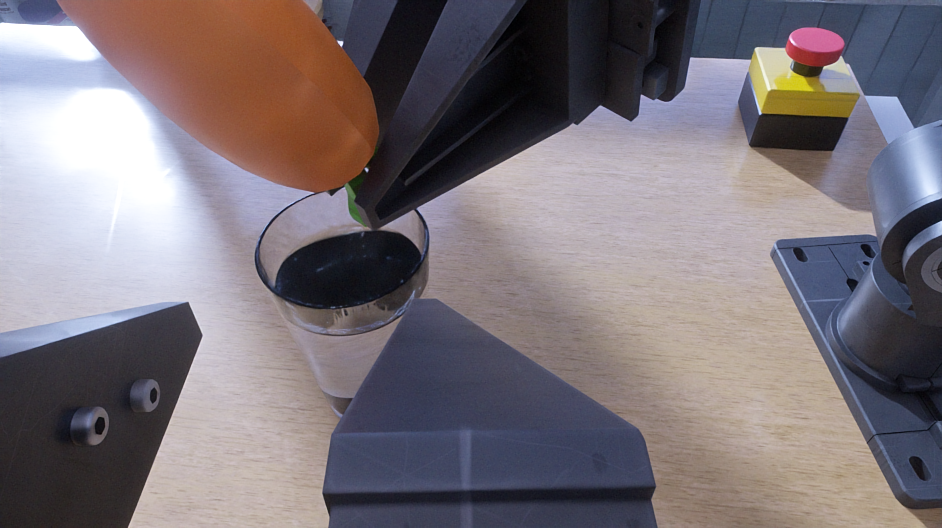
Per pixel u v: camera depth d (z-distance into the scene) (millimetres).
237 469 359
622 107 220
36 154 555
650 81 213
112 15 117
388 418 56
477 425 54
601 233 481
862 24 1490
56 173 537
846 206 496
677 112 584
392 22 192
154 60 125
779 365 400
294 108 146
